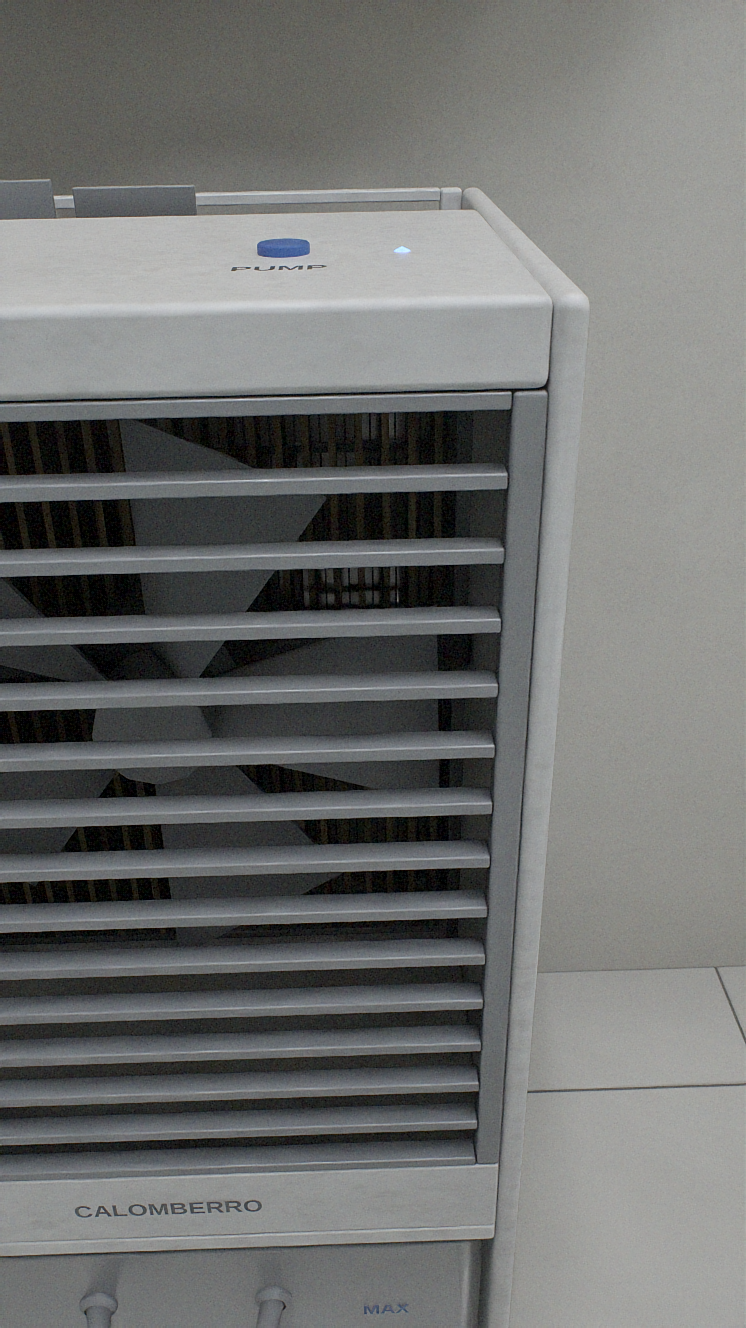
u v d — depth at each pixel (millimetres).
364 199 589
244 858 447
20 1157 545
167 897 763
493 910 460
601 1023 1003
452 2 656
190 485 363
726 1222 832
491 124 689
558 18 661
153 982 721
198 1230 563
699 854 990
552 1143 895
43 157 692
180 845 594
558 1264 806
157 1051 499
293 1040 503
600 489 813
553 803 957
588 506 819
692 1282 792
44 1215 554
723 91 683
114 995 492
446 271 373
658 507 821
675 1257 809
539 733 416
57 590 621
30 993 714
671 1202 847
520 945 471
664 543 836
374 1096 640
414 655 555
